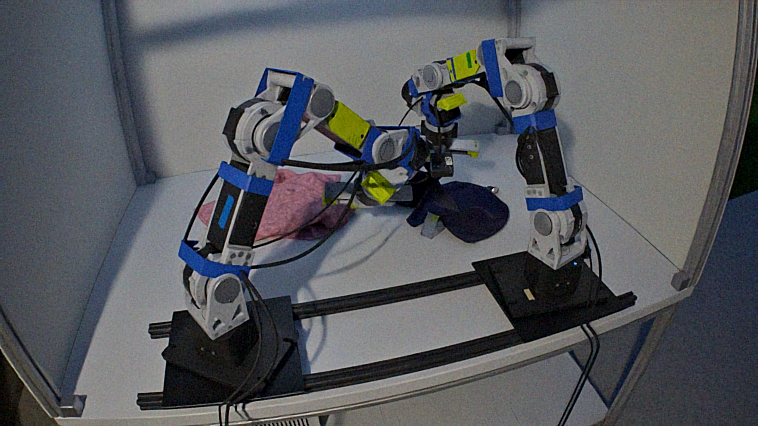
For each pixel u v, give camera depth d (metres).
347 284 0.790
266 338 0.631
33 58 0.576
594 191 1.028
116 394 0.559
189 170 1.229
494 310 0.714
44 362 0.525
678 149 0.720
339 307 0.724
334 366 0.628
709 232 0.638
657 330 0.785
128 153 1.124
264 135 0.503
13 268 0.492
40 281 0.570
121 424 0.529
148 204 1.079
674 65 0.679
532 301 0.674
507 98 0.628
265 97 0.567
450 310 0.721
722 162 0.587
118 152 1.041
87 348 0.636
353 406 0.618
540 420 1.013
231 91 1.150
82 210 0.784
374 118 1.290
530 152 0.634
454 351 0.617
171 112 1.132
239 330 0.576
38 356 0.512
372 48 1.184
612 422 0.949
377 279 0.799
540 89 0.588
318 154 1.291
